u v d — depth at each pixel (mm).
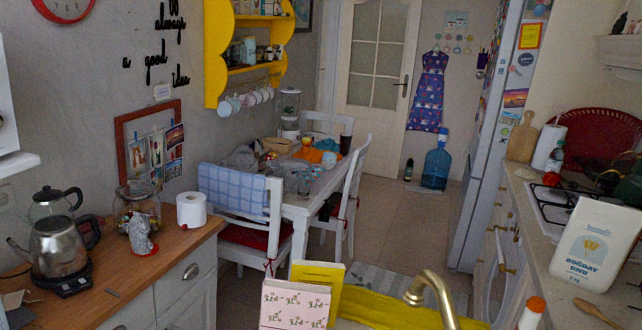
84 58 1360
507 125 2118
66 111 1346
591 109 1816
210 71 1987
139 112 1627
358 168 2386
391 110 3972
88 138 1457
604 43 1335
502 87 2073
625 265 1123
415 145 4086
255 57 2213
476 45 3454
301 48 3104
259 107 2647
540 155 1846
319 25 3355
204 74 2015
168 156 1901
